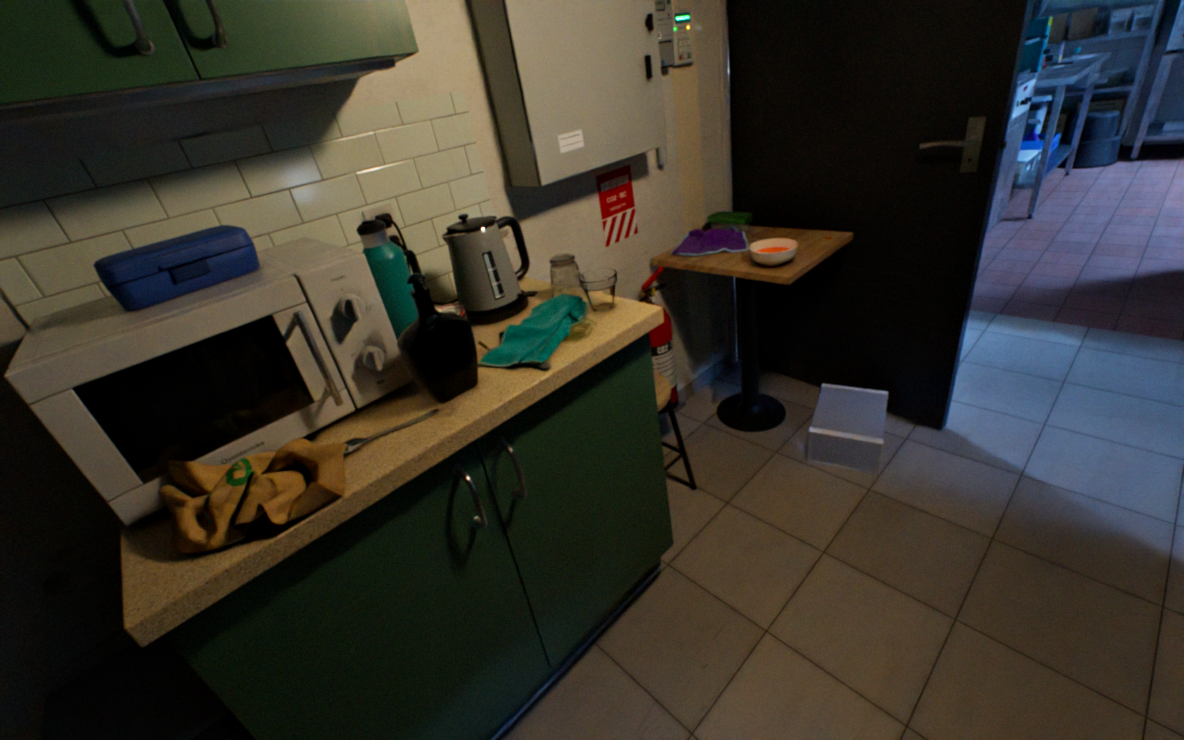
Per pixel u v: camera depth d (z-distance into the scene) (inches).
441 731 40.01
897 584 55.07
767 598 56.33
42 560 38.36
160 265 30.07
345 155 45.13
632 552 52.29
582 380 40.96
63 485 38.11
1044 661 46.24
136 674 39.32
